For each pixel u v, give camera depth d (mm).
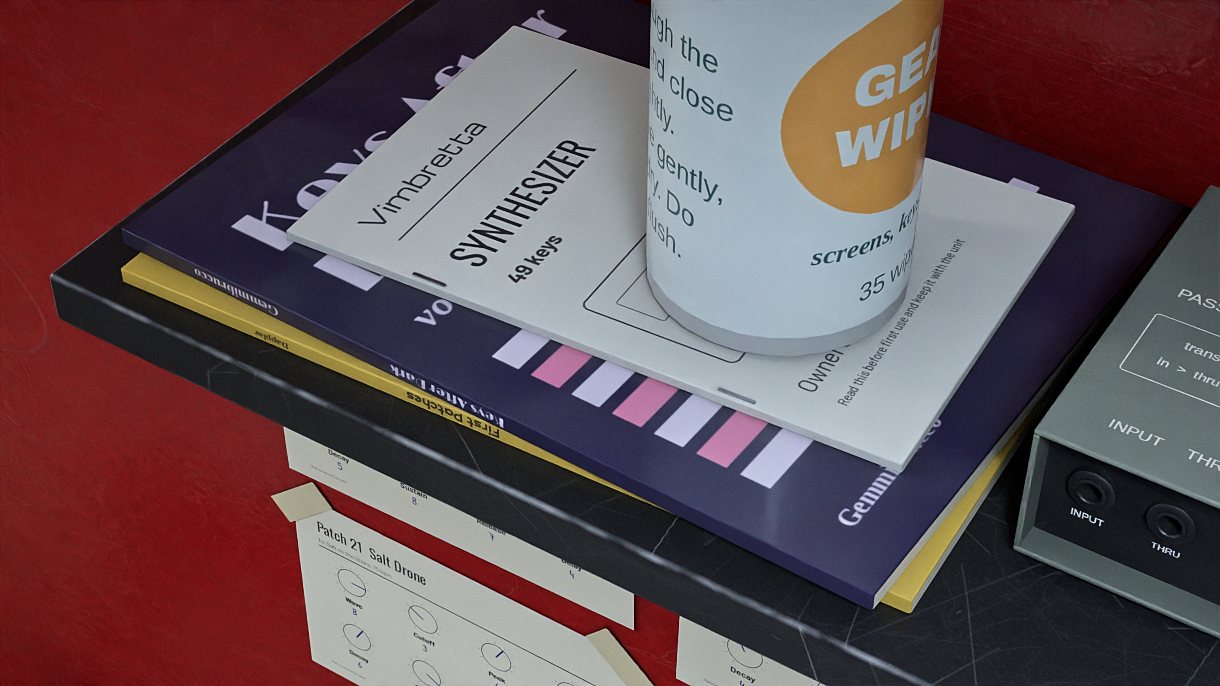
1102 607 595
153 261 698
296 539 1183
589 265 679
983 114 761
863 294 636
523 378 645
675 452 622
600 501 625
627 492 625
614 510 622
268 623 1254
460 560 1105
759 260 620
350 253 684
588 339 653
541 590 1080
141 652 1366
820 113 585
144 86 1025
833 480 613
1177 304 615
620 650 1069
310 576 1195
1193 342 602
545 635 1099
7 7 1050
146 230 698
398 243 687
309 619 1223
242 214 705
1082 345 665
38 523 1344
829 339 642
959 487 612
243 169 724
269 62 963
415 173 716
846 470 616
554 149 726
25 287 1191
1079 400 584
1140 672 577
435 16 795
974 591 599
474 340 658
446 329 662
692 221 624
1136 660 580
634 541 613
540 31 788
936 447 623
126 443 1227
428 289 673
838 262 622
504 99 748
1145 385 589
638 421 631
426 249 685
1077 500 592
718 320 641
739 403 632
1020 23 730
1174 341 603
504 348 655
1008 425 631
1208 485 560
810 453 621
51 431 1267
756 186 603
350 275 682
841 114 587
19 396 1265
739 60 579
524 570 1076
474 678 1161
